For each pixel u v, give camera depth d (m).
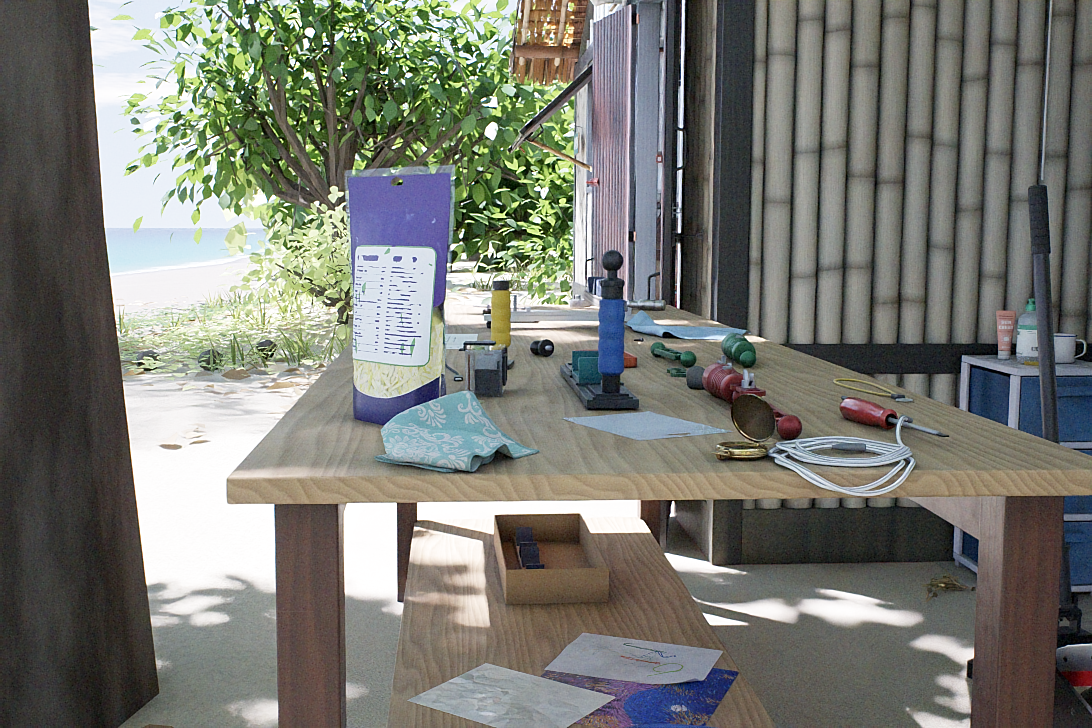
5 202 2.283
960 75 3.561
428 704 2.006
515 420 1.307
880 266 3.600
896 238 3.589
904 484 1.045
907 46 3.538
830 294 3.589
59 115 2.346
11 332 2.300
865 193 3.565
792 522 3.651
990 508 1.136
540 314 2.502
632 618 2.456
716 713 1.976
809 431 1.245
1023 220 3.608
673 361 1.900
